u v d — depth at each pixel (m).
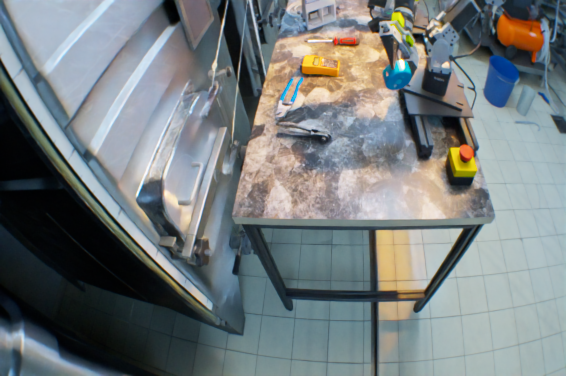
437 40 0.649
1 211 0.681
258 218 0.692
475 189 0.639
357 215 0.654
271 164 0.775
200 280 0.891
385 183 0.690
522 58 1.914
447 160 0.674
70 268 1.000
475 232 0.668
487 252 1.312
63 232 0.637
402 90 0.801
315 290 1.158
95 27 0.388
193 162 0.728
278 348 1.245
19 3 0.217
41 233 0.716
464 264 1.308
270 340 1.270
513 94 1.948
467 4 0.550
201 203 0.743
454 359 1.075
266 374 1.184
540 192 1.424
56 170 0.319
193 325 1.346
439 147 0.727
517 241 1.300
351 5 1.285
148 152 0.625
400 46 0.626
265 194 0.724
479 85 2.045
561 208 1.327
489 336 1.084
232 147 1.057
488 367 1.008
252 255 1.527
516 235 1.320
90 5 0.380
